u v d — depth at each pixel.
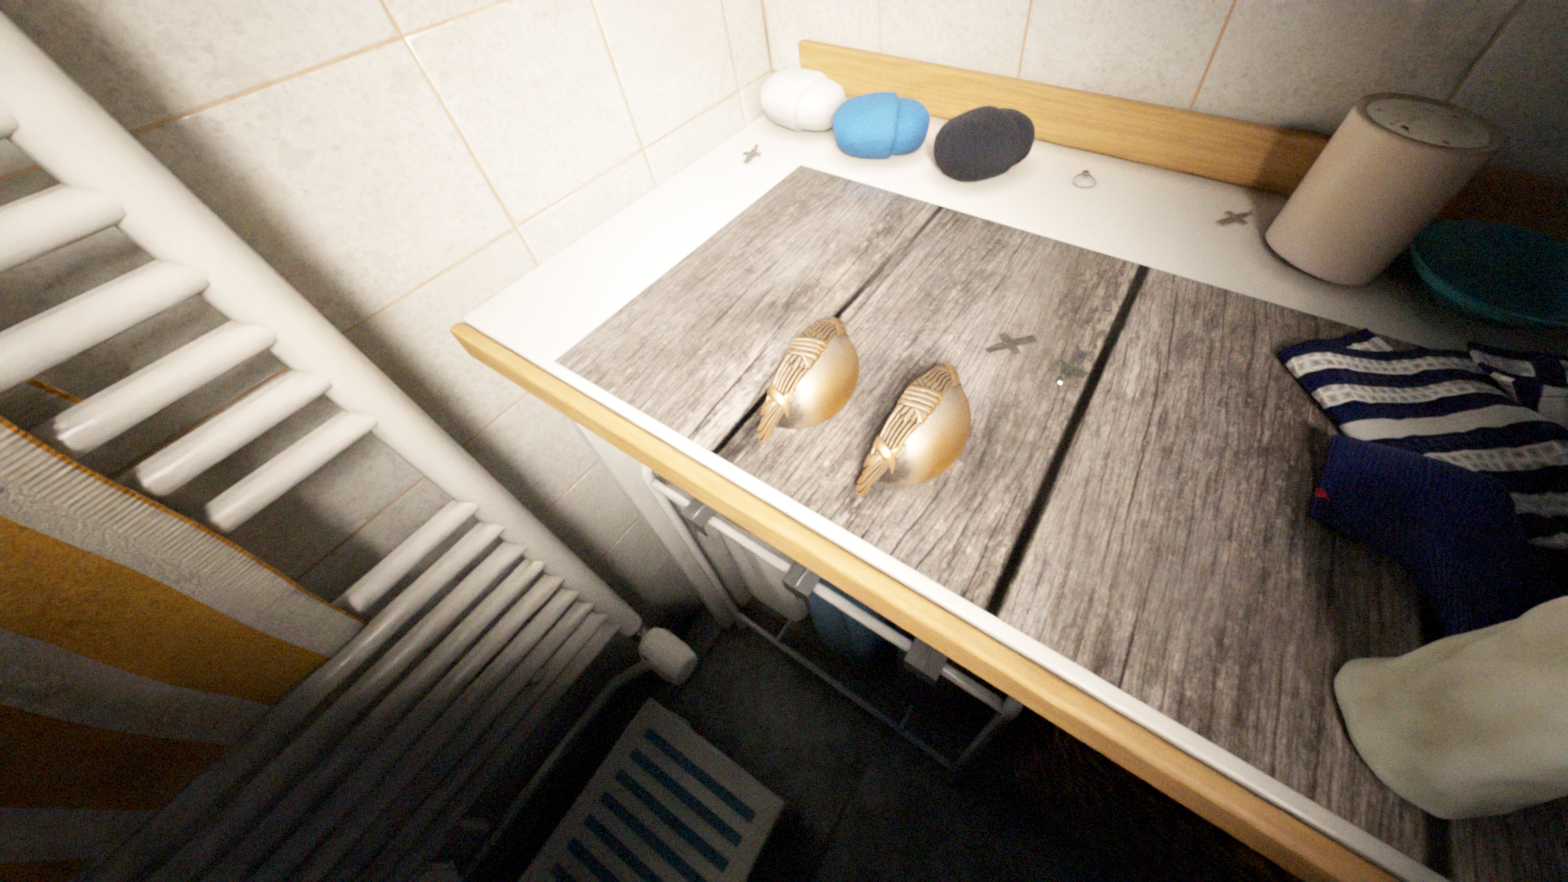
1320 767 0.220
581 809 0.745
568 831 0.731
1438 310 0.375
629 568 0.829
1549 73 0.356
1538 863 0.199
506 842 0.816
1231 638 0.251
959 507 0.300
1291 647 0.248
